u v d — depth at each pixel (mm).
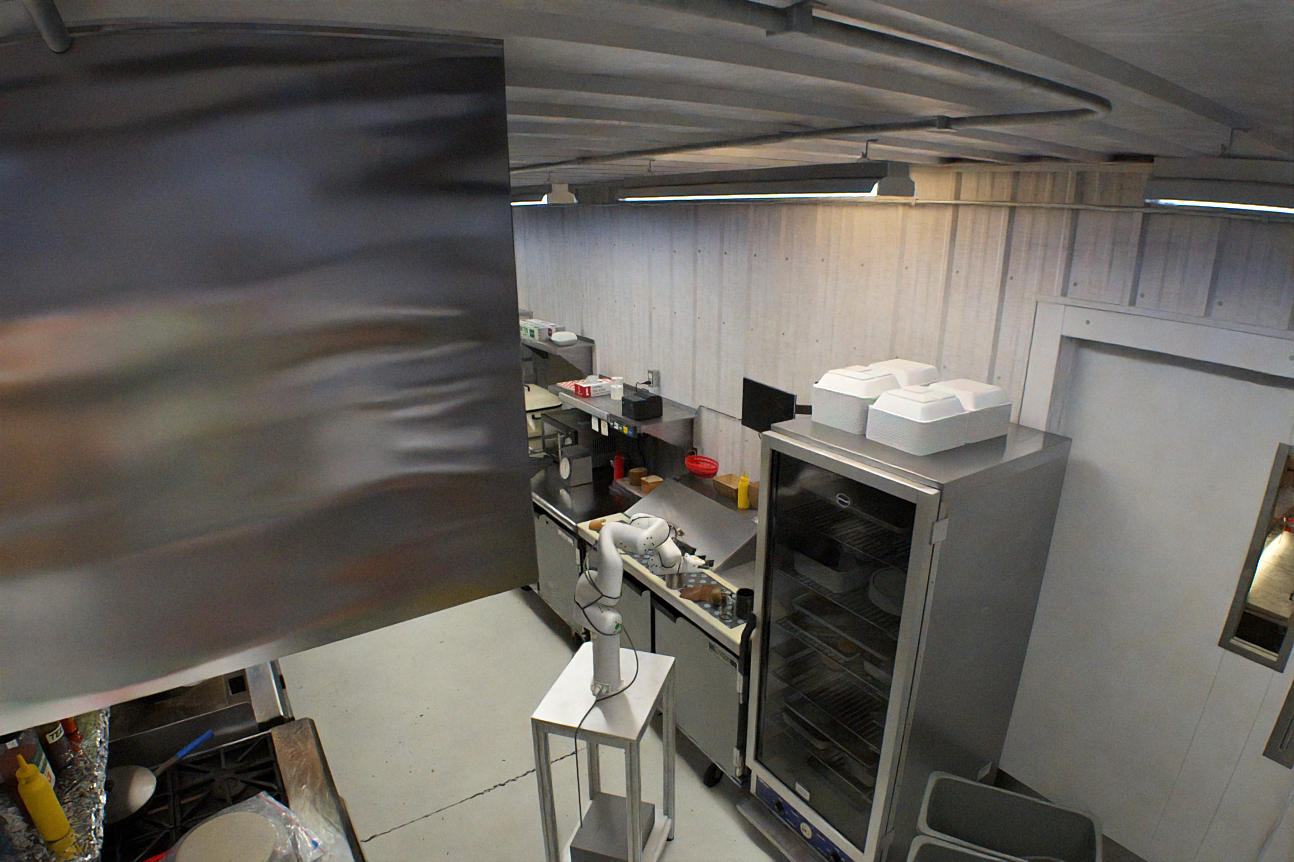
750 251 3486
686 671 3197
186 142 594
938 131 1555
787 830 2865
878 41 674
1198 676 2211
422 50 685
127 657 685
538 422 5229
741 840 2956
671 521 3693
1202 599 2165
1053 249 2273
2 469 577
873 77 997
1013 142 1723
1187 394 2096
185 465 673
